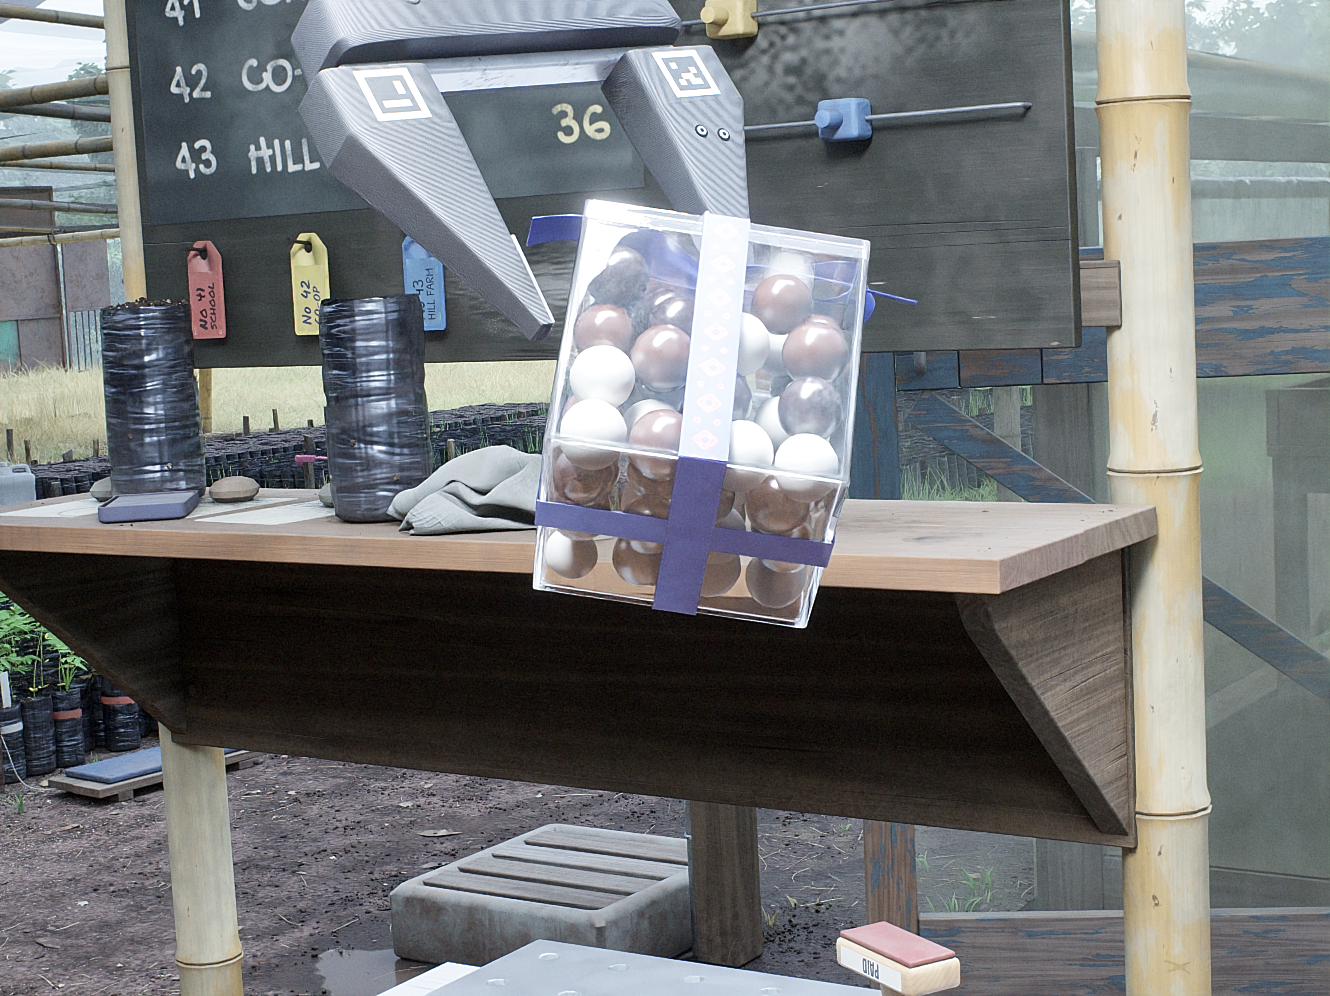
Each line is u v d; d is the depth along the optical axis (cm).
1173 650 168.3
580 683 198.7
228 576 221.9
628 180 187.5
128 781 486.3
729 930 348.9
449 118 63.3
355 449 179.8
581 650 198.2
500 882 362.6
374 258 204.3
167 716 225.6
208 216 215.5
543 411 1452.8
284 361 212.2
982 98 168.6
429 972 128.0
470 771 207.2
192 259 215.5
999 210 168.9
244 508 199.8
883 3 172.2
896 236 174.1
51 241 1779.5
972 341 171.5
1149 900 170.9
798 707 186.1
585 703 198.6
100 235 1735.5
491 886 360.5
